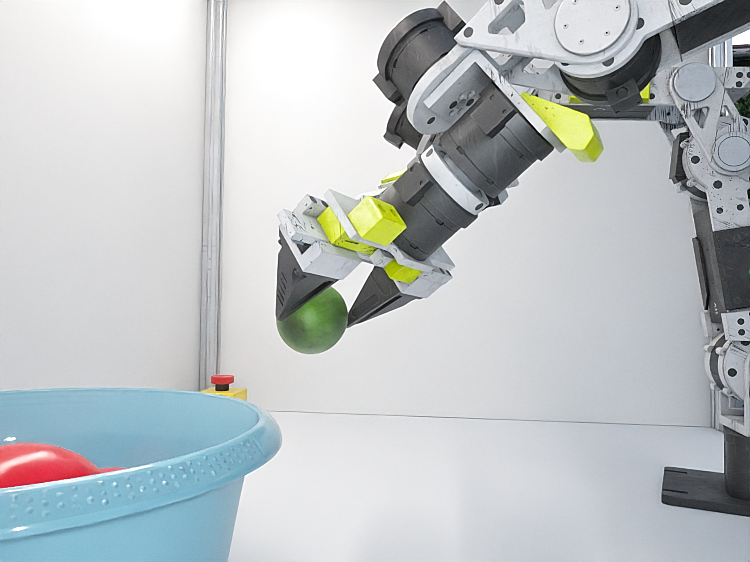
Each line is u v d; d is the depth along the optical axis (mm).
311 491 661
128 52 893
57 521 232
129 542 273
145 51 941
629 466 779
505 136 378
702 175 635
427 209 403
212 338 1140
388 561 484
